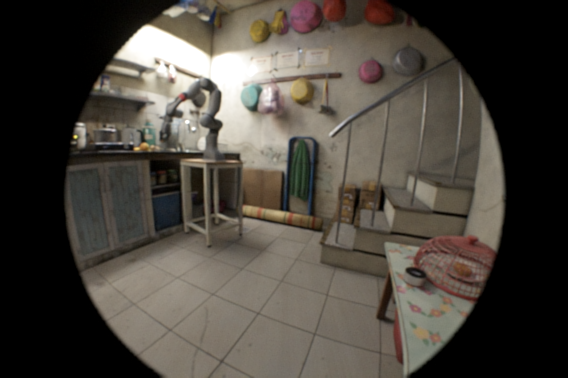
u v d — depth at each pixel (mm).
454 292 518
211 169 2731
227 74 2439
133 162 1351
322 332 857
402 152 1843
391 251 826
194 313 913
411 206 1184
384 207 1706
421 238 1186
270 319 923
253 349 751
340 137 2050
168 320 844
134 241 1425
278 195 2374
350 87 1918
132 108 1677
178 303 965
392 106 1801
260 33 2052
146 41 1615
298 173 2223
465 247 587
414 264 703
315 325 897
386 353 731
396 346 729
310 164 2228
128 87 1598
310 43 1978
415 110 1726
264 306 1009
